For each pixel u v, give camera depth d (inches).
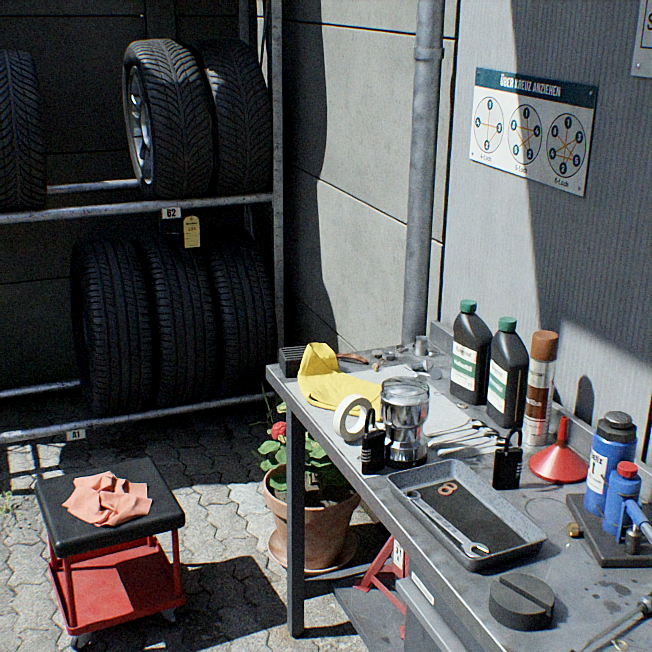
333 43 116.15
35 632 100.15
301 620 98.96
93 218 149.94
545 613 52.43
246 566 111.88
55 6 136.40
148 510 95.49
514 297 81.94
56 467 134.37
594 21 66.93
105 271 127.91
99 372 126.66
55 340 154.81
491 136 81.65
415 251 93.12
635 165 64.72
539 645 51.47
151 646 98.27
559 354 76.51
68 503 96.64
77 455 137.75
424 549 60.12
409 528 62.43
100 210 123.62
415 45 86.68
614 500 59.58
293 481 91.90
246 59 125.54
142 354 127.89
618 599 55.42
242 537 117.80
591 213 70.11
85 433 134.35
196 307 130.11
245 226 149.56
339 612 103.93
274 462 106.64
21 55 117.94
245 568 111.50
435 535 60.99
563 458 68.74
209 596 106.49
